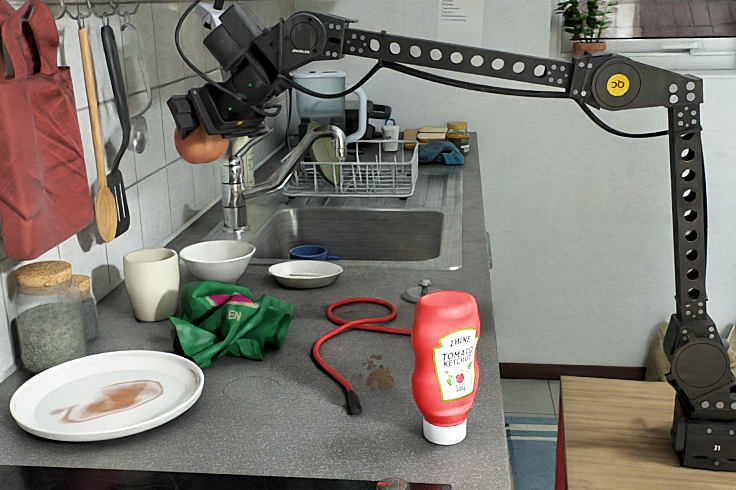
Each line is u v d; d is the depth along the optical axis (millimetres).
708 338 1114
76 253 1227
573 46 2782
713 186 2797
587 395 1364
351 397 945
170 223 1621
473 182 2064
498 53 1056
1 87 899
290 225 1833
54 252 1161
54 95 1019
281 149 2556
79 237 1235
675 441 1152
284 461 836
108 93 1329
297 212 1831
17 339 1068
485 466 821
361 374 1025
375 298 1260
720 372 1118
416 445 861
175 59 1635
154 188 1533
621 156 2800
